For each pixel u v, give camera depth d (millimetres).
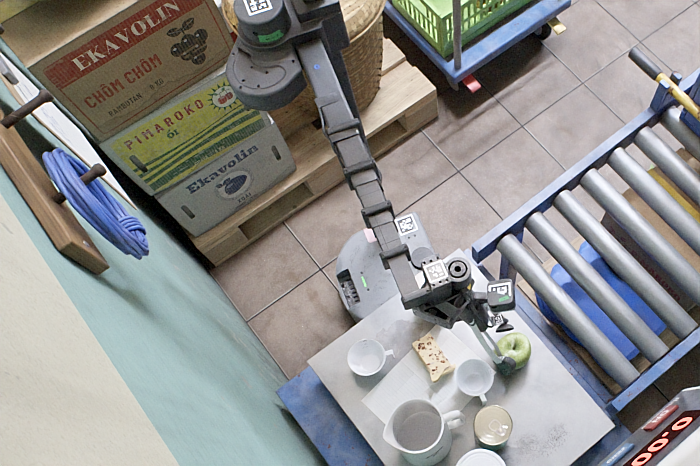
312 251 2029
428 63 2252
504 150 2143
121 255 1013
